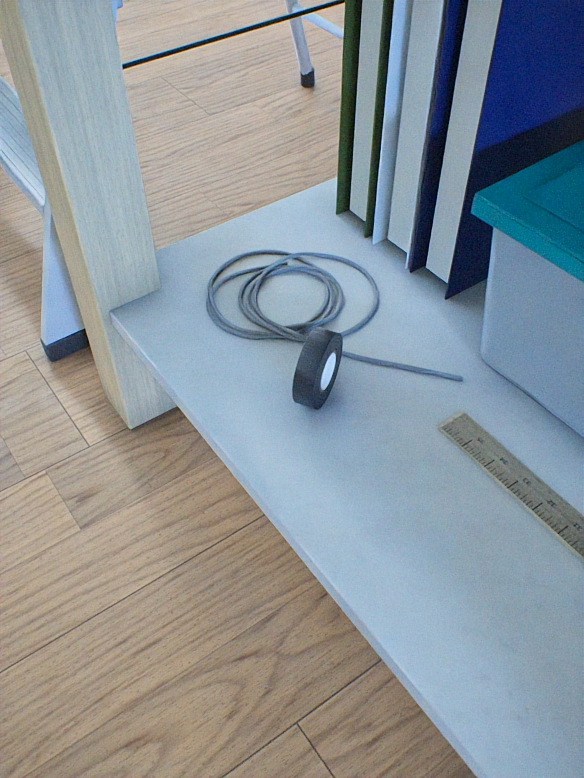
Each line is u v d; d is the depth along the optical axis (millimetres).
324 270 761
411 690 496
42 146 626
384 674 673
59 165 610
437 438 624
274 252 790
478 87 601
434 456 611
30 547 763
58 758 628
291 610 715
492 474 594
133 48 1548
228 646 691
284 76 1459
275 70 1476
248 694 662
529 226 536
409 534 563
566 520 564
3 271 1062
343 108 746
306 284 759
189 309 734
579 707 477
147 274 734
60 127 589
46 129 593
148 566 747
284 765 623
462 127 635
